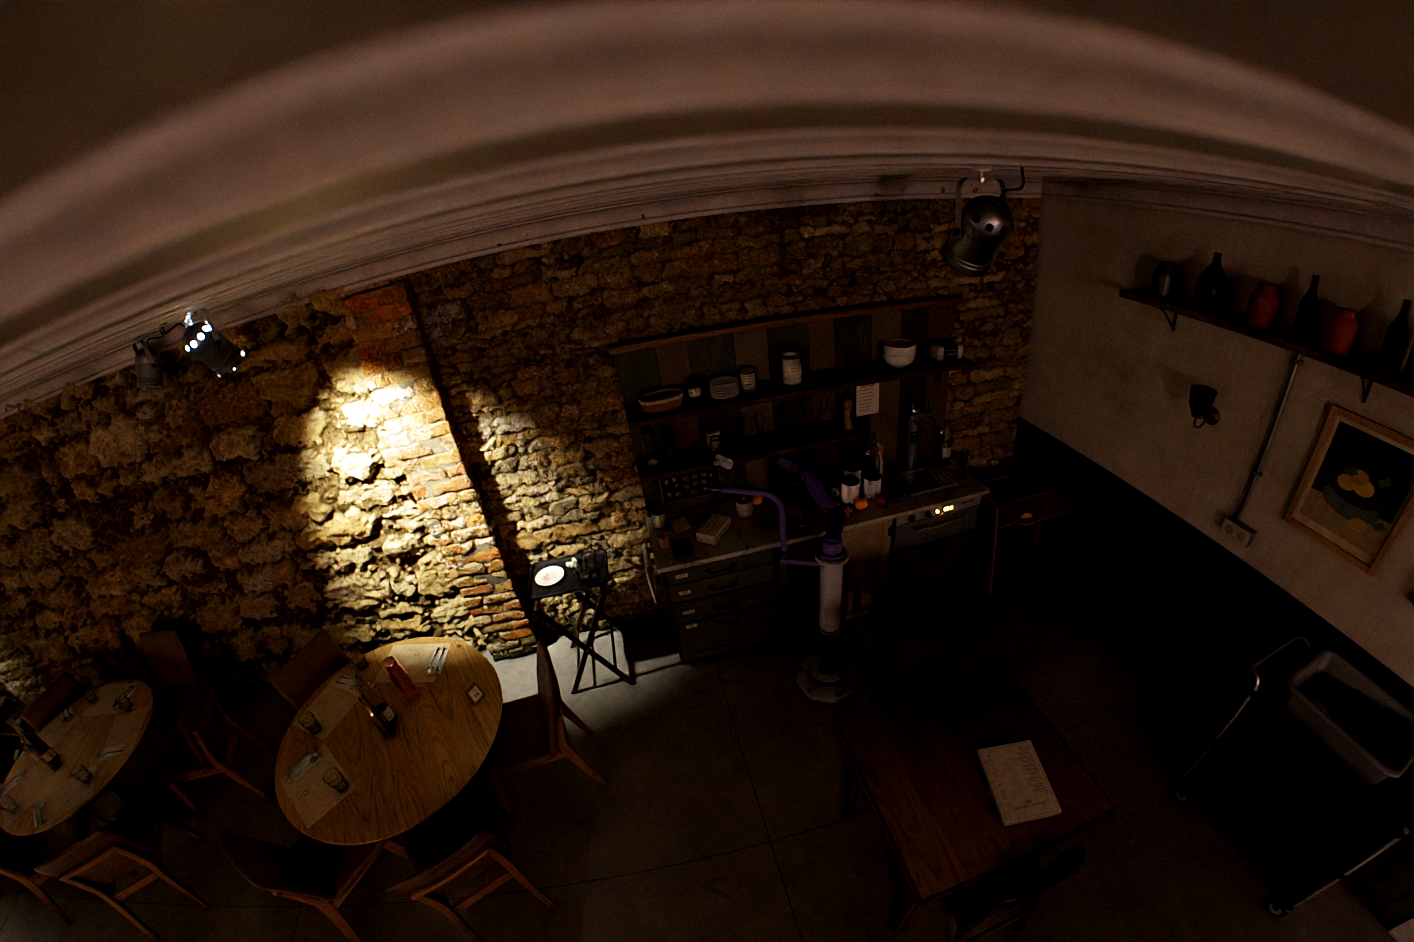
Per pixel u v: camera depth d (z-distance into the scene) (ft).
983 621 10.568
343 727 7.018
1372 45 0.242
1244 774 5.084
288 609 10.112
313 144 0.364
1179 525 7.485
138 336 6.200
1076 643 9.545
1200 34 0.339
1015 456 11.805
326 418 8.440
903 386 10.136
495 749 7.654
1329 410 4.705
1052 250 9.076
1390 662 4.085
